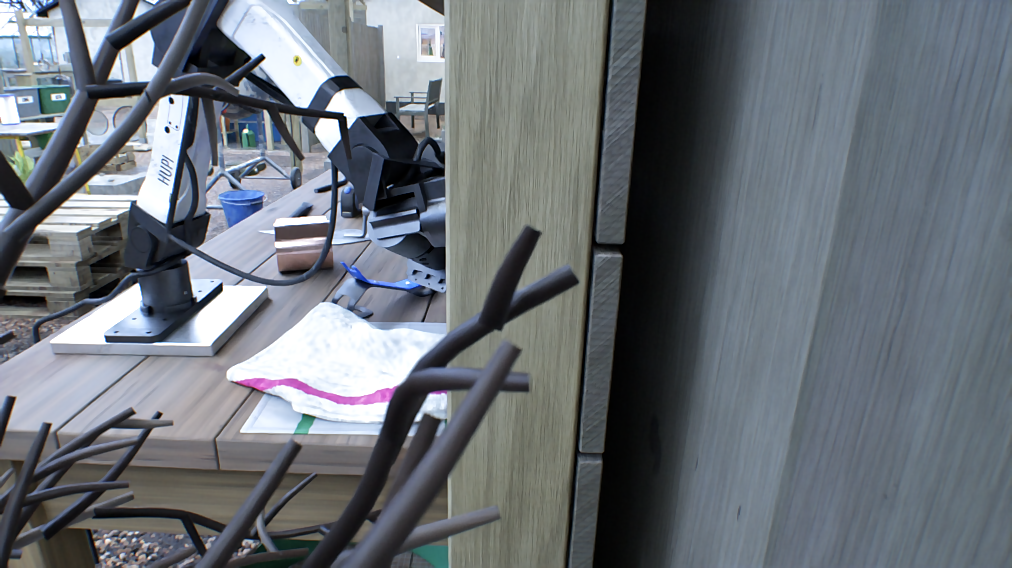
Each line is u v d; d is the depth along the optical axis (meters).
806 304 0.275
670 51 0.517
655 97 0.580
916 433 0.196
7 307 2.977
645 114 0.616
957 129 0.180
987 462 0.167
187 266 0.806
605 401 0.406
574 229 0.366
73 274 2.850
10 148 5.366
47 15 16.559
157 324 0.756
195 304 0.821
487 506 0.438
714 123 0.402
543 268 0.375
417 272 0.733
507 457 0.423
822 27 0.263
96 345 0.728
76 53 0.164
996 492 0.164
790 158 0.291
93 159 0.143
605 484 0.785
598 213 0.364
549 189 0.358
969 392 0.174
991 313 0.167
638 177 0.641
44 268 3.180
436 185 0.600
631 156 0.351
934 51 0.189
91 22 7.732
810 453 0.259
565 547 0.451
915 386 0.196
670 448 0.486
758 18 0.338
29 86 6.459
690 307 0.444
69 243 2.825
